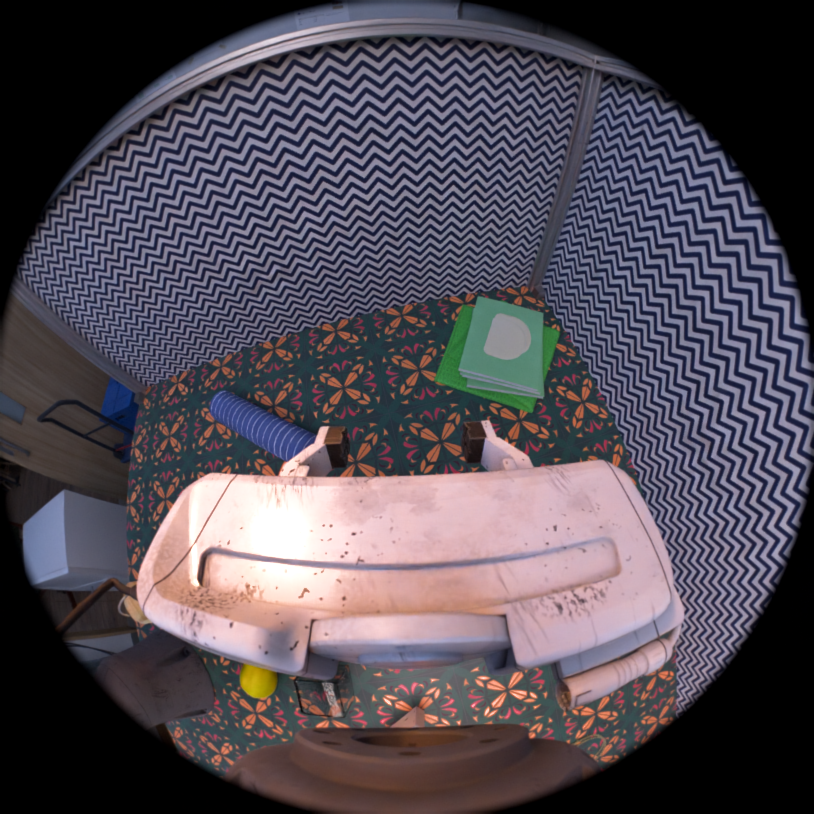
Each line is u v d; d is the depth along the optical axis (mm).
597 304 500
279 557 77
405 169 386
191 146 231
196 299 500
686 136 133
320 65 188
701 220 193
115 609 950
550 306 681
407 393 598
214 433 588
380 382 614
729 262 177
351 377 624
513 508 90
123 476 1292
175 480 541
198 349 631
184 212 325
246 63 140
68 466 846
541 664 51
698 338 276
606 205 361
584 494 91
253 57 136
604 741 211
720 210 154
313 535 84
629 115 194
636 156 238
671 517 374
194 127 205
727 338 221
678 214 227
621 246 374
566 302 607
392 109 279
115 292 378
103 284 346
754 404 190
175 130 193
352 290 624
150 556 63
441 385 601
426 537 83
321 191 391
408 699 337
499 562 76
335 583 72
